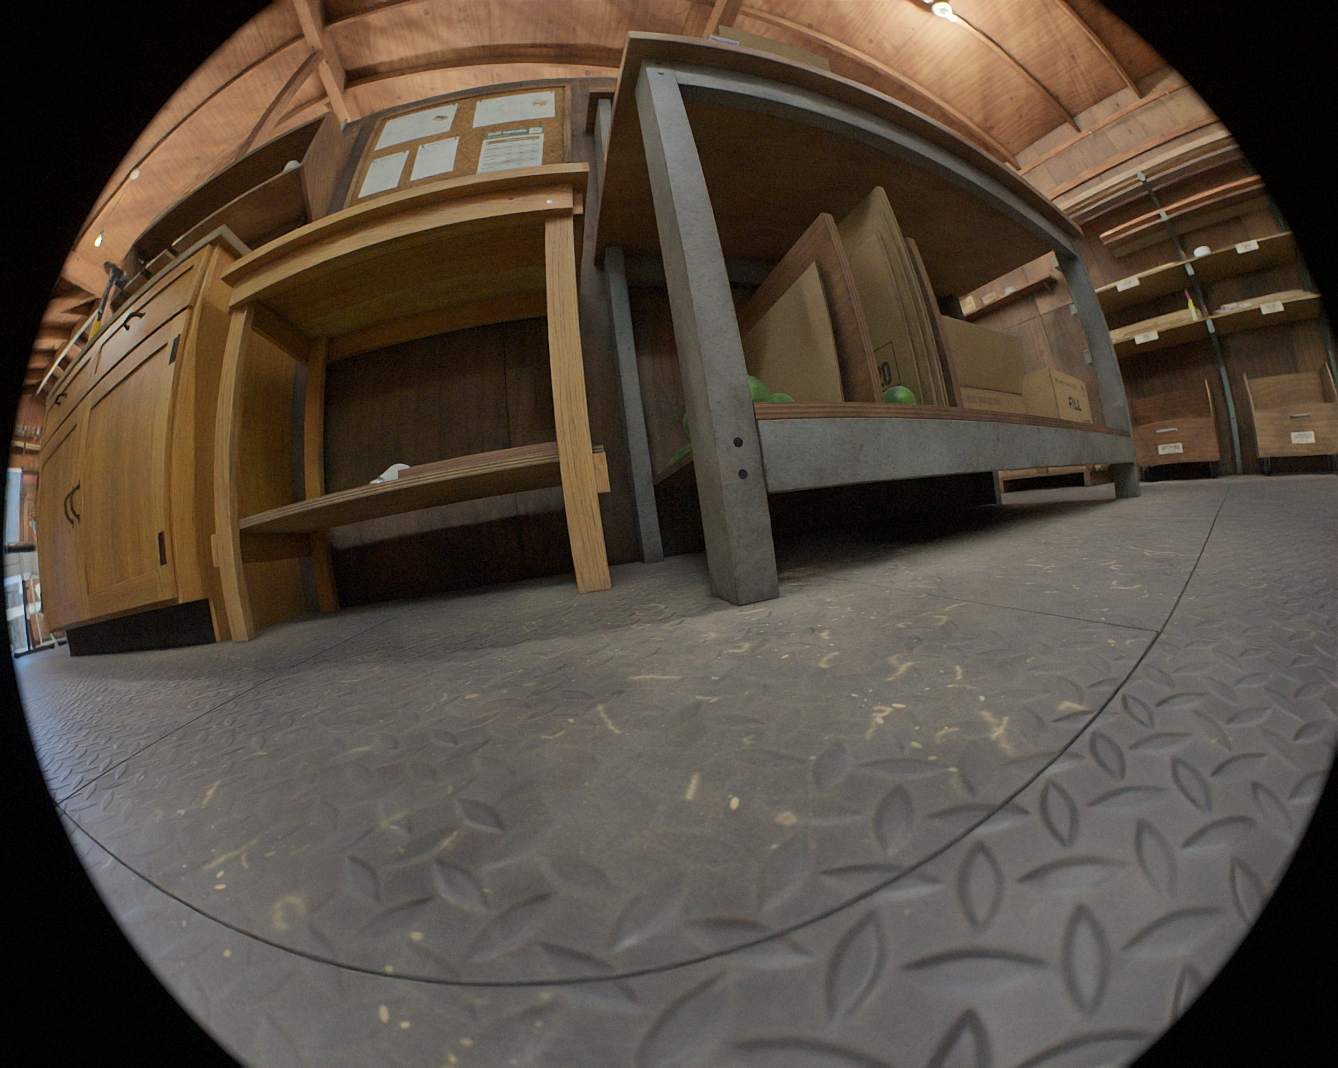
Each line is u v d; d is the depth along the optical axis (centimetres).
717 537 40.8
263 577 62.4
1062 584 23.5
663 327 101.6
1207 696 5.8
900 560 48.0
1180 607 12.2
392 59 86.3
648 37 28.9
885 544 65.5
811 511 113.4
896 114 42.6
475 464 57.8
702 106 45.4
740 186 69.8
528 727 17.7
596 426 98.3
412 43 80.0
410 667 28.8
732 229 86.9
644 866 8.7
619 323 89.9
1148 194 61.7
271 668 28.4
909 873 6.7
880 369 62.9
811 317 55.0
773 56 33.9
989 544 47.2
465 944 5.5
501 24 89.7
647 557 93.3
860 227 58.6
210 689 20.1
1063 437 53.2
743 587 38.1
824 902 6.6
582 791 12.4
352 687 23.8
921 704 14.4
